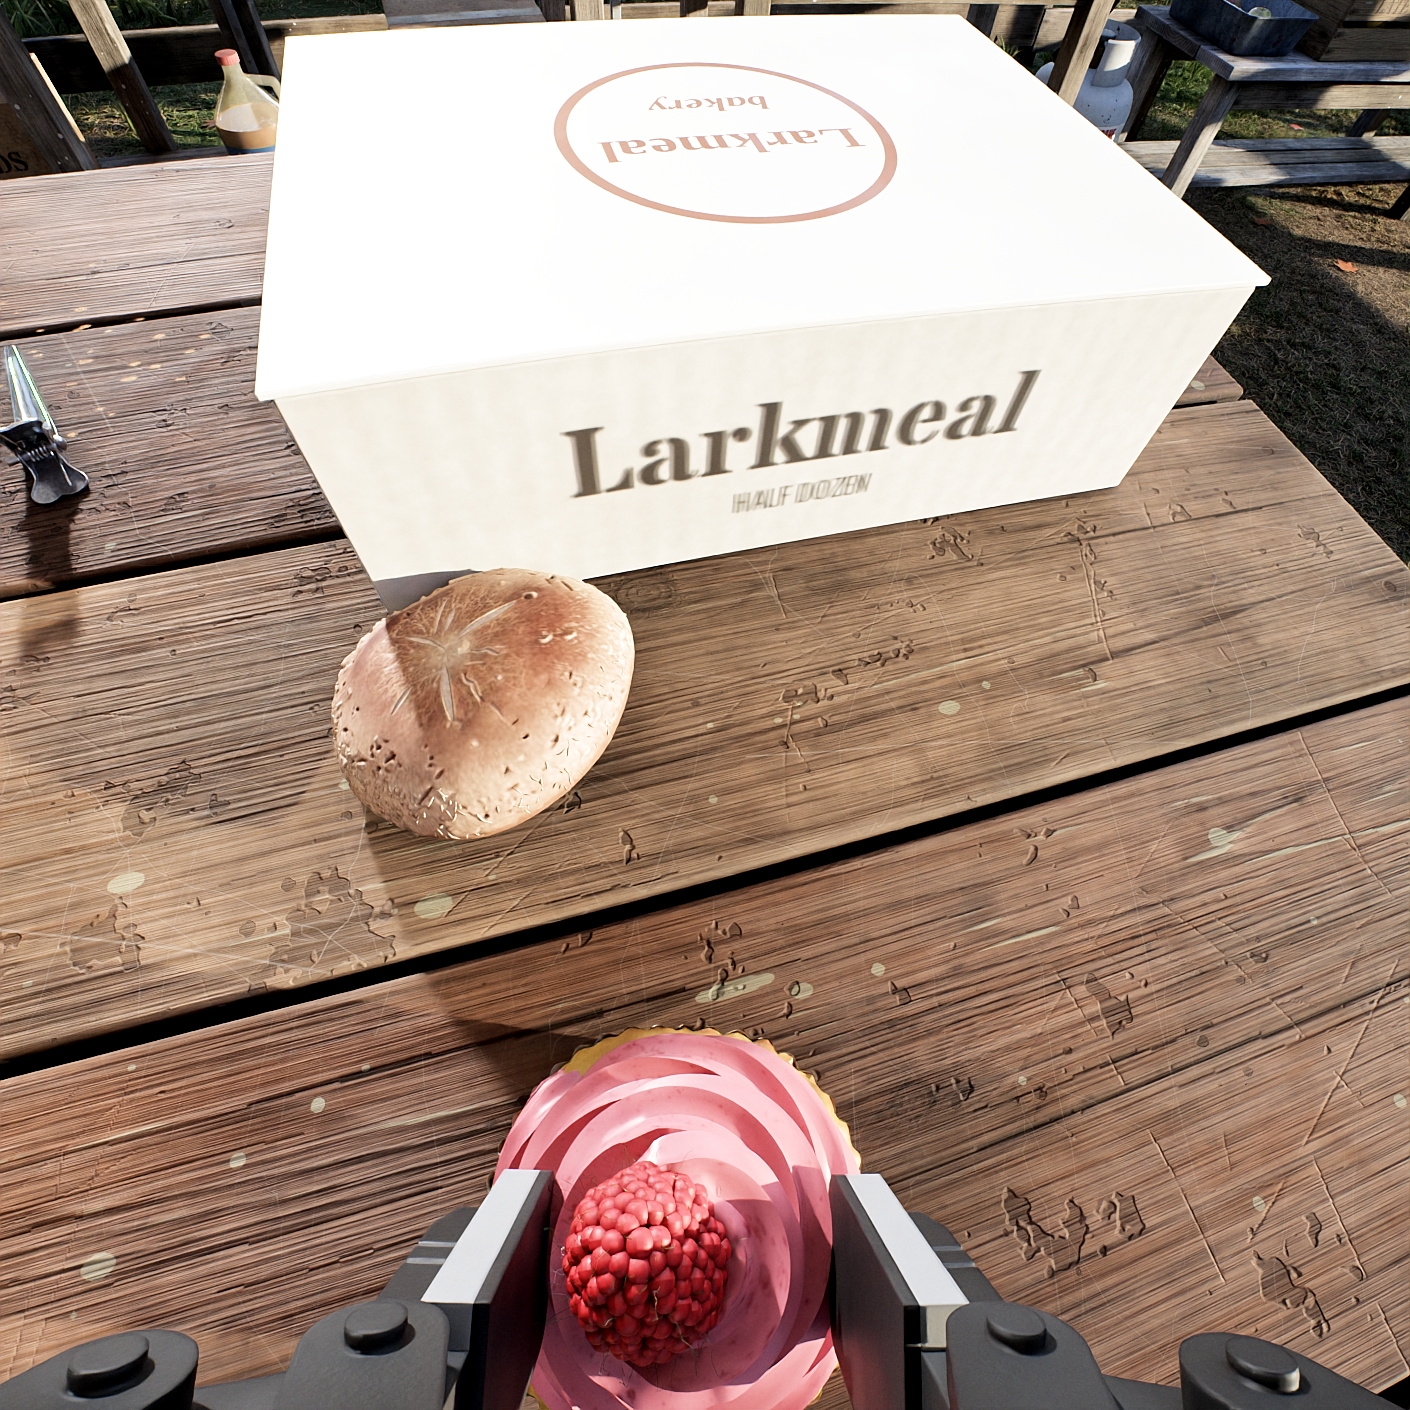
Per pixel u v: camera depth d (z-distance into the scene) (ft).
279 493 0.749
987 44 0.848
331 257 0.532
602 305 0.518
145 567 0.699
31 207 1.003
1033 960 0.557
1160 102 9.070
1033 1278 0.454
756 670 0.675
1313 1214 0.479
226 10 5.323
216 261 0.954
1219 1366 0.183
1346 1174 0.493
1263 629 0.742
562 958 0.537
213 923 0.532
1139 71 6.849
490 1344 0.213
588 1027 0.514
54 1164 0.449
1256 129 8.805
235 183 1.061
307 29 7.106
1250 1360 0.178
